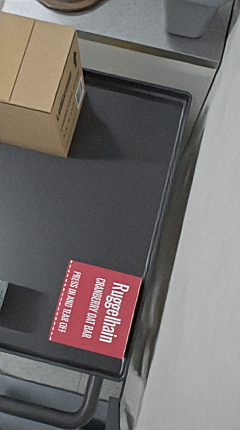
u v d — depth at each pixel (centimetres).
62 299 75.6
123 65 97.3
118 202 84.1
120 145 86.4
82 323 74.9
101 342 74.3
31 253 81.9
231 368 28.9
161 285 100.5
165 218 152.7
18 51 67.4
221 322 34.8
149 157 86.0
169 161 85.9
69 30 68.4
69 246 82.3
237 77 59.9
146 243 82.6
